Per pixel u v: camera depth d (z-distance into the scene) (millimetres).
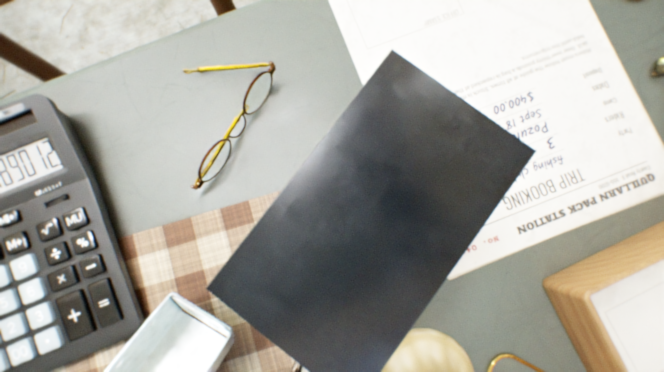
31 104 229
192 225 247
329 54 264
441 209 97
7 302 225
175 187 252
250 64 250
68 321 224
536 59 262
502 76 261
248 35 266
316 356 93
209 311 240
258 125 257
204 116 258
